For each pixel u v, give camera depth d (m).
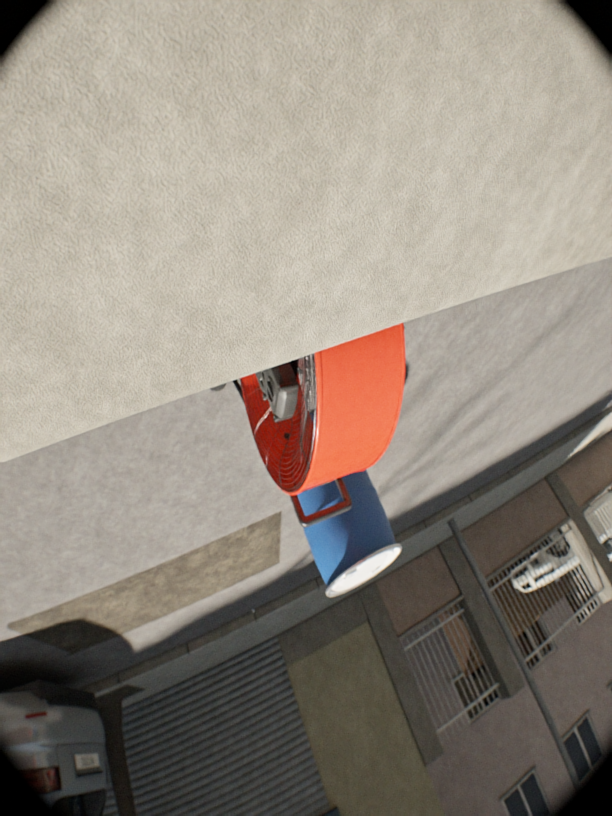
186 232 0.174
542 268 0.337
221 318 0.217
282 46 0.138
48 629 2.601
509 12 0.159
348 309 0.260
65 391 0.202
